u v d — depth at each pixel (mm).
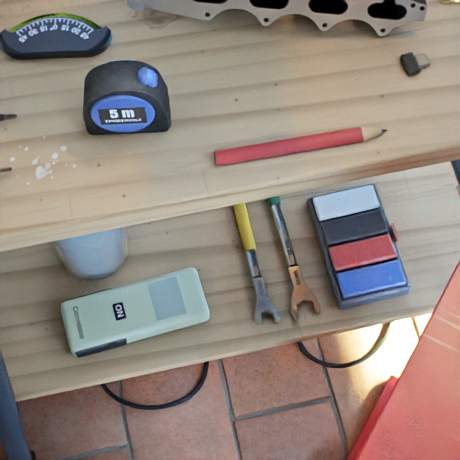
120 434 1670
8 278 1541
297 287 1513
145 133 968
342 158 952
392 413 912
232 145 960
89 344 1464
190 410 1685
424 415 911
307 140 953
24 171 953
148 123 947
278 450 1654
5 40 1005
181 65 1000
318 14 992
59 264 1549
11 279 1540
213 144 961
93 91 918
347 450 1654
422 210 1575
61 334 1500
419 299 1512
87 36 1005
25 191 944
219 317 1506
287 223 1570
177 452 1656
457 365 930
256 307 1493
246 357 1722
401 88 984
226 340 1491
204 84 990
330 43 1008
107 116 935
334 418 1675
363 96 981
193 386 1703
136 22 1024
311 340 1733
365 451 898
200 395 1696
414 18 992
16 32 1009
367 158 951
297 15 1023
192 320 1482
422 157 960
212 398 1693
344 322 1499
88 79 930
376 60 998
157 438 1666
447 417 909
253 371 1711
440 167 1607
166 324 1475
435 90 982
